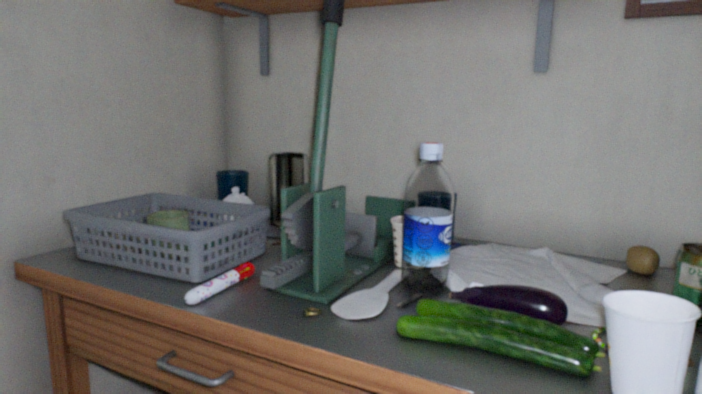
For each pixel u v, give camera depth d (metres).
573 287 0.722
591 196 0.899
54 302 0.831
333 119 1.124
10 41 0.796
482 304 0.639
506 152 0.957
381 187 1.095
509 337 0.529
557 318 0.591
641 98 0.838
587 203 0.904
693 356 0.545
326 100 0.693
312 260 0.697
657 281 0.785
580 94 0.881
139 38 1.012
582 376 0.499
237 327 0.598
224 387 0.677
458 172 1.008
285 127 1.189
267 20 1.156
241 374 0.657
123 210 0.923
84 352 0.831
